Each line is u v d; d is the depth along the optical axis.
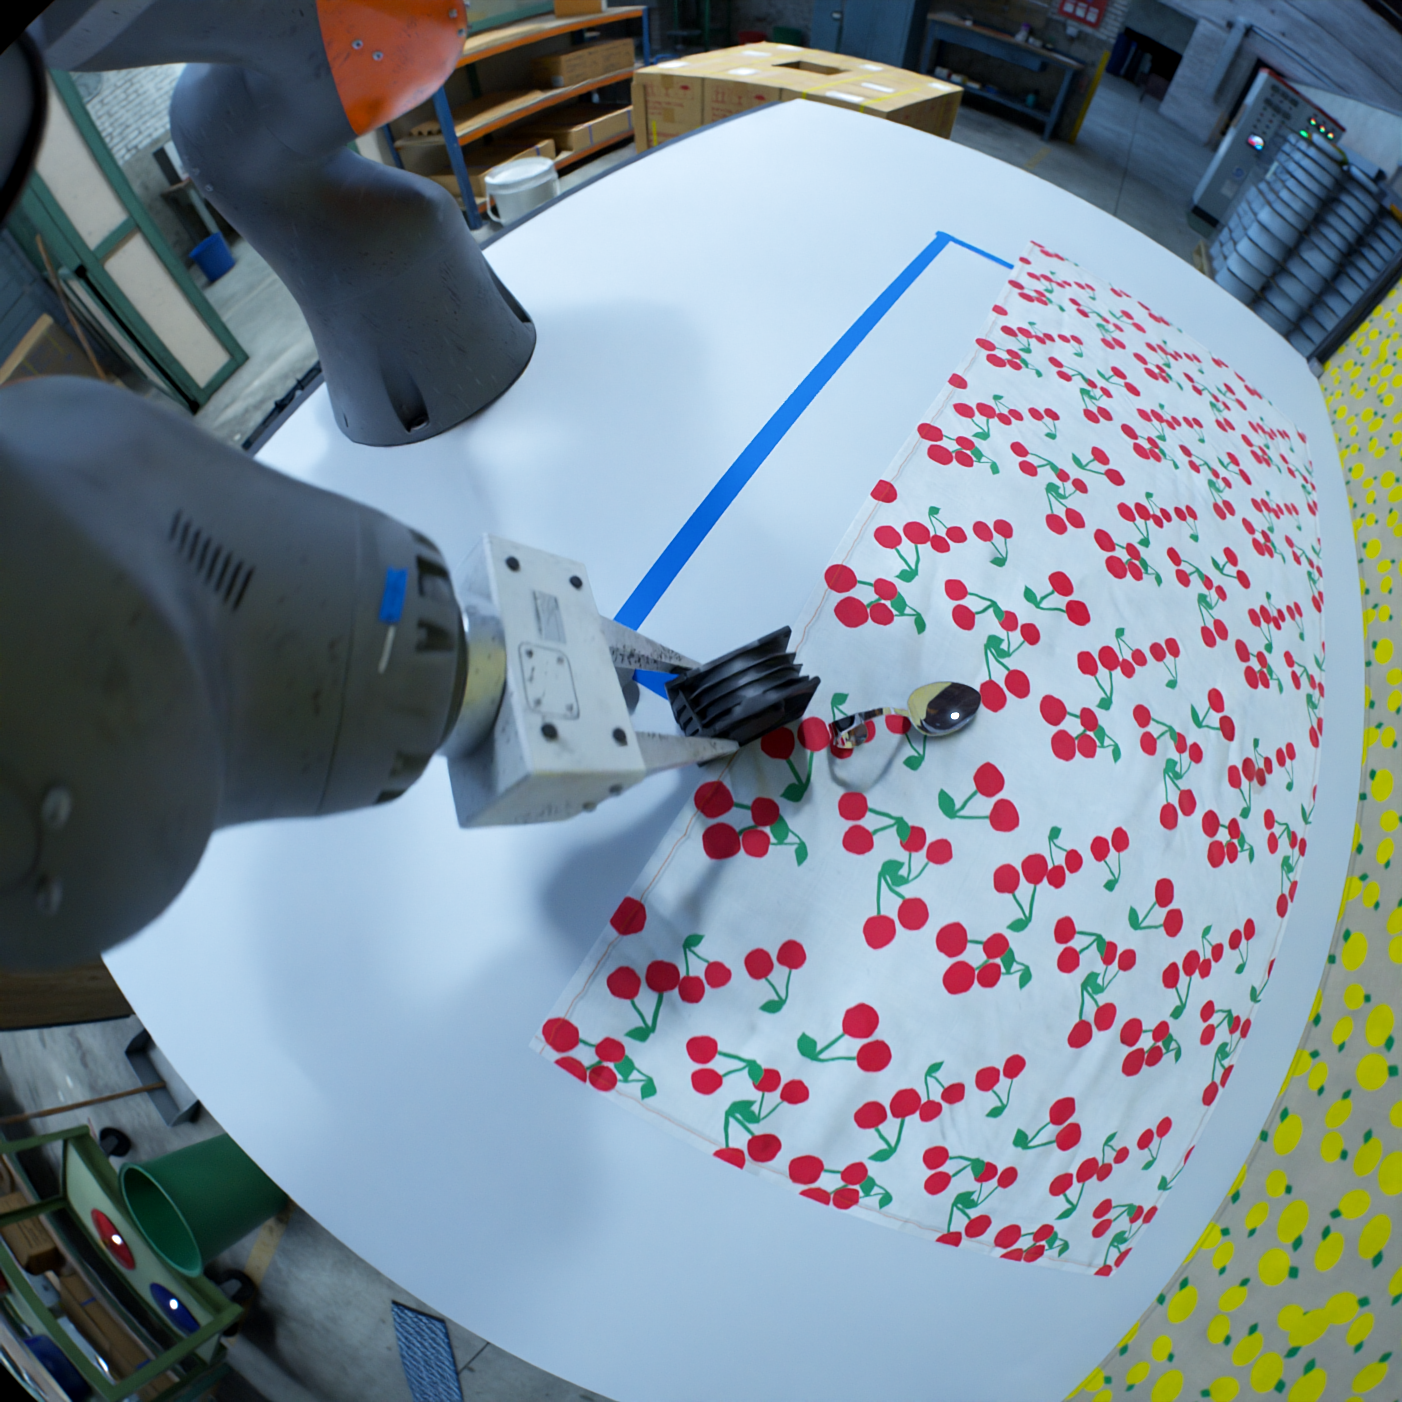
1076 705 0.399
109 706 0.052
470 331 0.409
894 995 0.340
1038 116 2.454
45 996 0.565
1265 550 0.458
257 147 0.162
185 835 0.073
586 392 0.474
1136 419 0.497
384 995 0.329
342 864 0.354
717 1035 0.332
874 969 0.345
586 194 0.605
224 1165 0.720
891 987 0.342
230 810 0.105
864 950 0.349
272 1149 0.280
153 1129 0.833
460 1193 0.288
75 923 0.051
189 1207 0.526
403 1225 0.273
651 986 0.340
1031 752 0.388
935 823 0.372
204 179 0.164
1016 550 0.435
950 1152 0.306
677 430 0.461
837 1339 0.255
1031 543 0.438
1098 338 0.539
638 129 1.303
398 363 0.392
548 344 0.495
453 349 0.407
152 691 0.060
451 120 1.297
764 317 0.510
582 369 0.483
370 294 0.321
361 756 0.129
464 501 0.438
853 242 0.567
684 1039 0.331
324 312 0.322
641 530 0.431
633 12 1.341
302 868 0.351
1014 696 0.399
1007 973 0.343
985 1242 0.280
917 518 0.440
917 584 0.423
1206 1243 0.244
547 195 1.733
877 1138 0.311
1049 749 0.388
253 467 0.104
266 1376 0.528
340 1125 0.295
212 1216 0.566
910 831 0.371
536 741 0.176
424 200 0.297
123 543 0.052
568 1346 0.247
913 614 0.415
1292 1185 0.208
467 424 0.464
